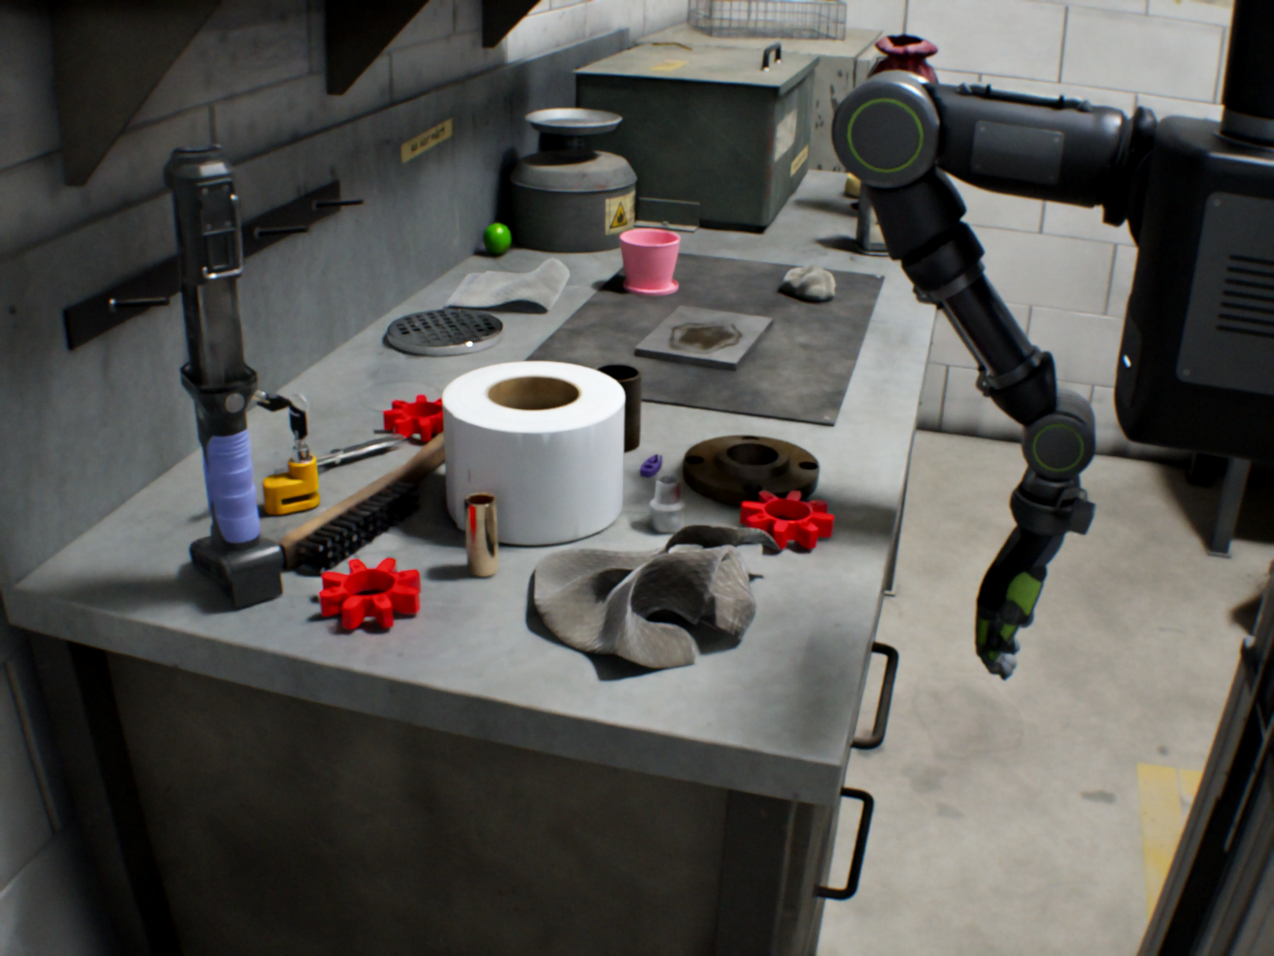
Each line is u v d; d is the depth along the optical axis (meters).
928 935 1.801
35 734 1.052
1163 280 0.777
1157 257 0.785
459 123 1.697
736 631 0.910
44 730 1.065
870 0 3.075
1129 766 2.165
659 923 0.979
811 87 2.231
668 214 1.985
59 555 1.004
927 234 1.001
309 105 1.371
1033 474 1.066
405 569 1.006
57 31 0.934
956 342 3.392
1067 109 0.941
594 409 1.037
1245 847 0.925
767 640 0.927
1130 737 2.243
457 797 0.979
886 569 1.053
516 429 1.000
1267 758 0.911
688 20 2.791
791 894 0.931
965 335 1.050
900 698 2.363
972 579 2.774
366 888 1.060
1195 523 3.038
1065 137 0.932
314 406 1.303
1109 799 2.082
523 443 1.003
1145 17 2.895
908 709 2.331
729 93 1.881
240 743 1.027
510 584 0.990
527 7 1.767
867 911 1.850
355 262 1.468
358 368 1.404
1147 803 2.069
